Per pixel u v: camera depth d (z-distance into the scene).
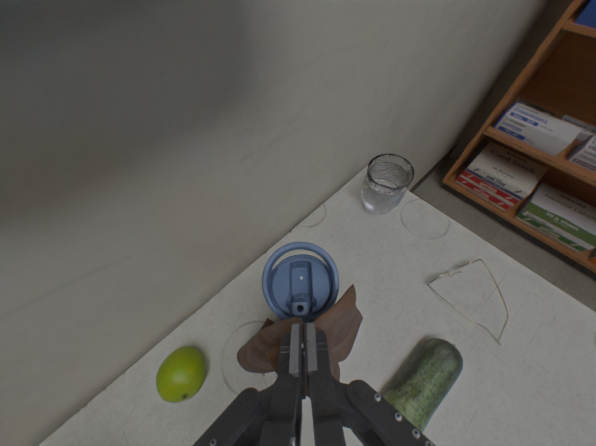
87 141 0.177
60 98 0.154
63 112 0.159
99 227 0.225
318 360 0.139
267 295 0.237
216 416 0.362
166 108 0.201
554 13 0.917
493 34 0.671
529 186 1.127
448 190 1.435
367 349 0.395
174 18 0.168
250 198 0.360
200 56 0.194
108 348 0.348
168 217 0.274
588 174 0.913
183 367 0.341
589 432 0.332
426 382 0.328
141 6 0.153
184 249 0.328
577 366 0.369
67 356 0.301
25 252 0.195
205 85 0.211
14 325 0.227
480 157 1.230
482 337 0.395
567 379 0.362
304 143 0.368
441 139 1.081
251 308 0.437
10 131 0.148
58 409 0.356
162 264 0.316
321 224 0.516
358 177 0.574
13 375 0.262
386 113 0.507
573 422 0.338
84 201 0.202
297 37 0.245
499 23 0.648
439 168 1.536
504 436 0.334
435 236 0.488
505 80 1.140
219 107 0.233
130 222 0.244
